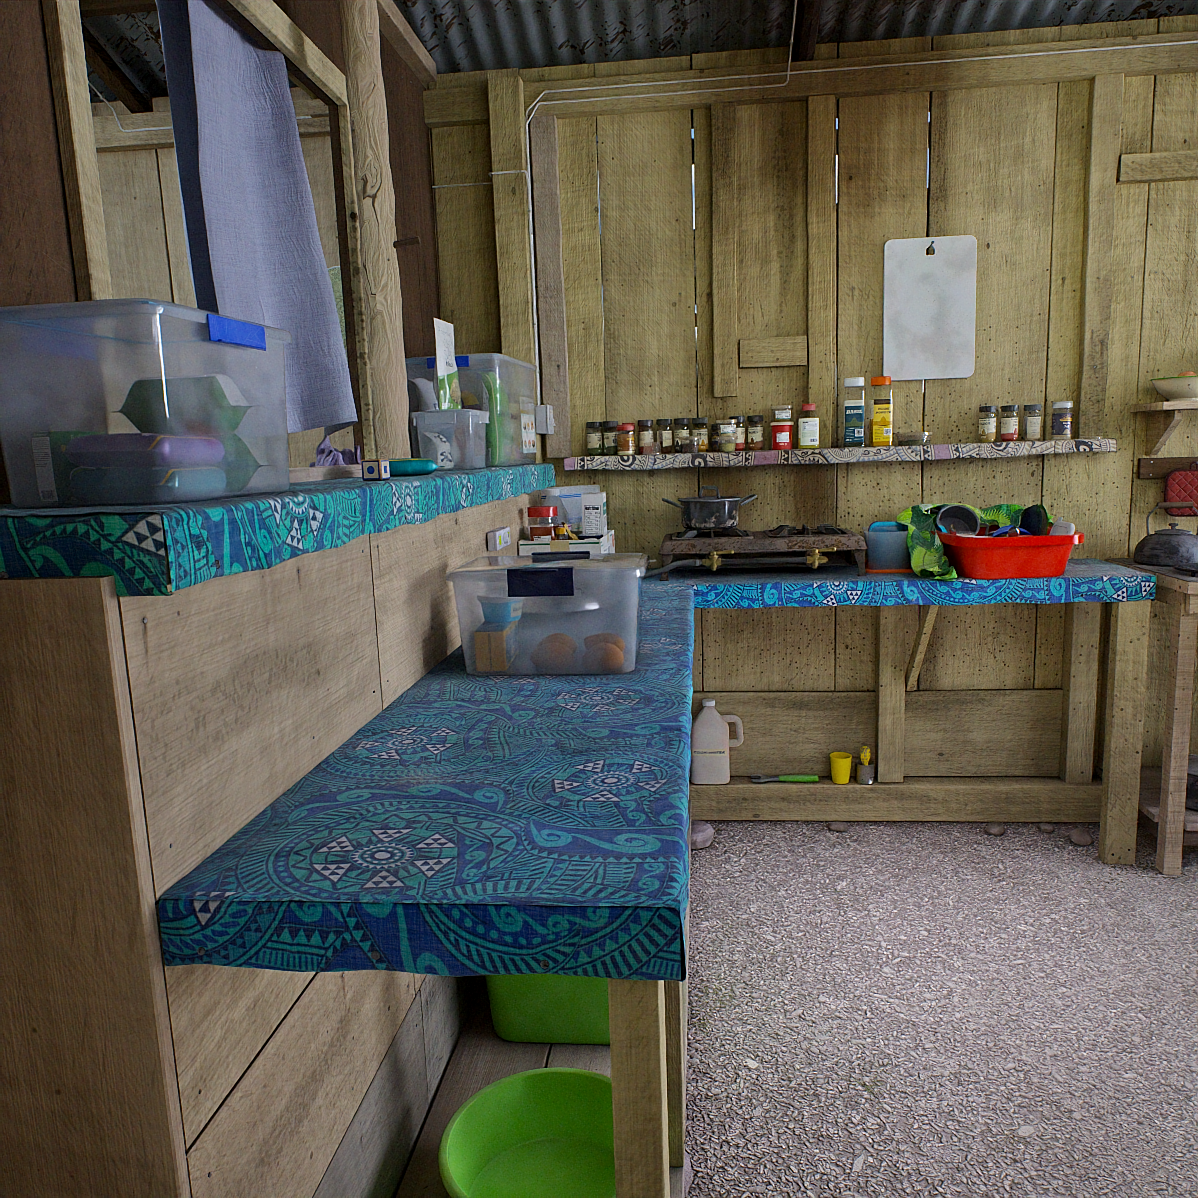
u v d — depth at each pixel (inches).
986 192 110.51
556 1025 72.31
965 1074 72.26
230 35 70.08
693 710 123.64
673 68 111.67
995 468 115.60
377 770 47.19
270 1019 42.80
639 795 42.50
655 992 33.16
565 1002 71.73
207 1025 37.42
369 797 43.47
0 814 33.30
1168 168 106.45
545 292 116.07
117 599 32.28
